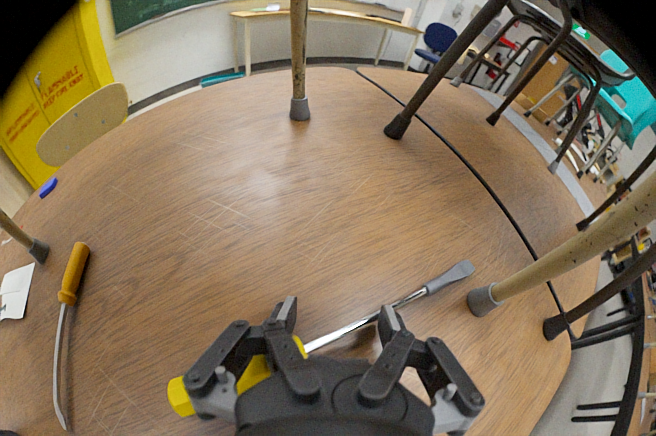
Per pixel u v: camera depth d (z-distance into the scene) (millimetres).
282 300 189
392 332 144
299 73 204
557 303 257
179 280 178
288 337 115
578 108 697
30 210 147
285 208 220
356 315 195
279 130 264
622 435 202
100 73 564
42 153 189
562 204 376
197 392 80
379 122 307
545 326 225
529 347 215
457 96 456
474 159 325
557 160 398
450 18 1329
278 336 115
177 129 245
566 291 266
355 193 241
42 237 146
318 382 85
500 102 585
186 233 194
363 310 197
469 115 412
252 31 1219
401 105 349
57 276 142
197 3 664
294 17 128
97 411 115
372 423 51
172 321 165
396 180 261
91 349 134
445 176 285
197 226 198
